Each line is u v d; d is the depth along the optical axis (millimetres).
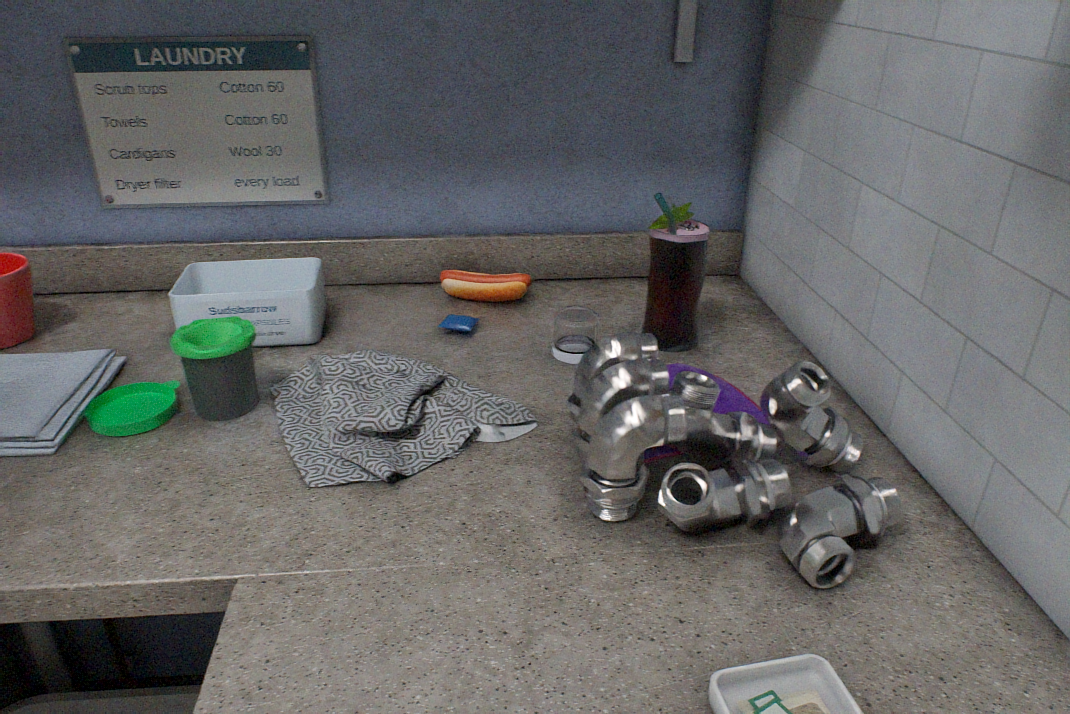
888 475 739
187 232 1097
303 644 547
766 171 1081
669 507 624
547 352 958
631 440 632
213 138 1038
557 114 1078
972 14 637
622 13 1027
